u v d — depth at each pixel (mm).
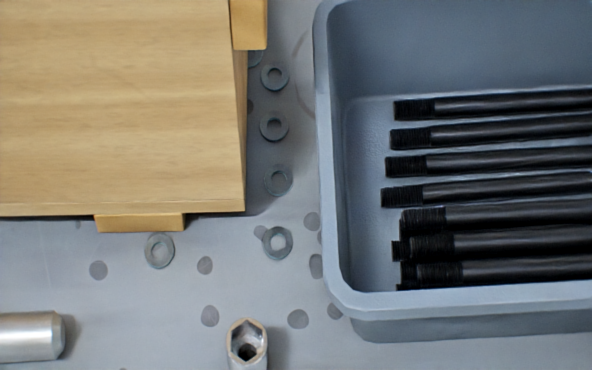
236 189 762
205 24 648
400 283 777
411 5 787
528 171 810
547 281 748
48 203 774
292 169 818
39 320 746
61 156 736
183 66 674
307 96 843
